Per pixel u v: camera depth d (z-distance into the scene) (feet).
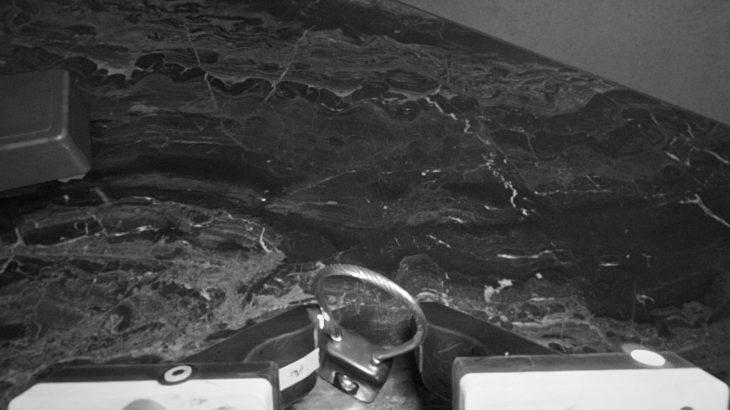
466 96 1.071
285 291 0.655
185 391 0.200
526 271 0.730
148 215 0.722
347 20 1.276
